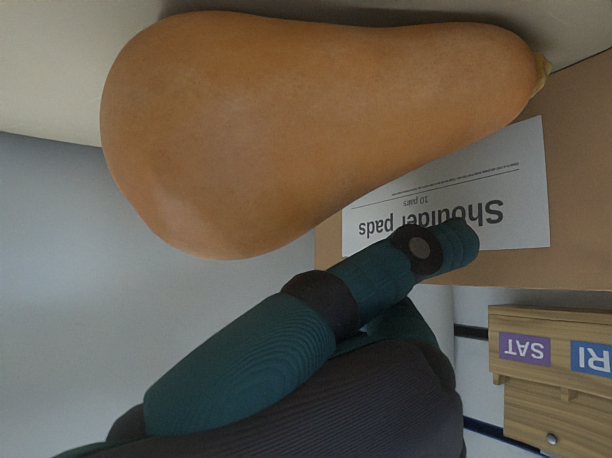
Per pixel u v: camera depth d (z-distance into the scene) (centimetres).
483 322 38.4
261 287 27.7
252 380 6.5
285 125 7.7
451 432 7.3
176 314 24.1
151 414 6.2
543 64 9.7
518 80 8.9
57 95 14.1
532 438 32.0
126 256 22.7
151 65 7.3
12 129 17.6
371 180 9.5
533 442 31.9
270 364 6.8
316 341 7.6
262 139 7.5
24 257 19.6
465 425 39.5
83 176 21.6
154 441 5.7
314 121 7.9
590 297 30.2
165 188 7.6
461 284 14.8
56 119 16.4
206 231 8.2
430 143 9.3
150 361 23.0
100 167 22.2
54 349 20.0
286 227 9.0
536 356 29.9
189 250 8.9
